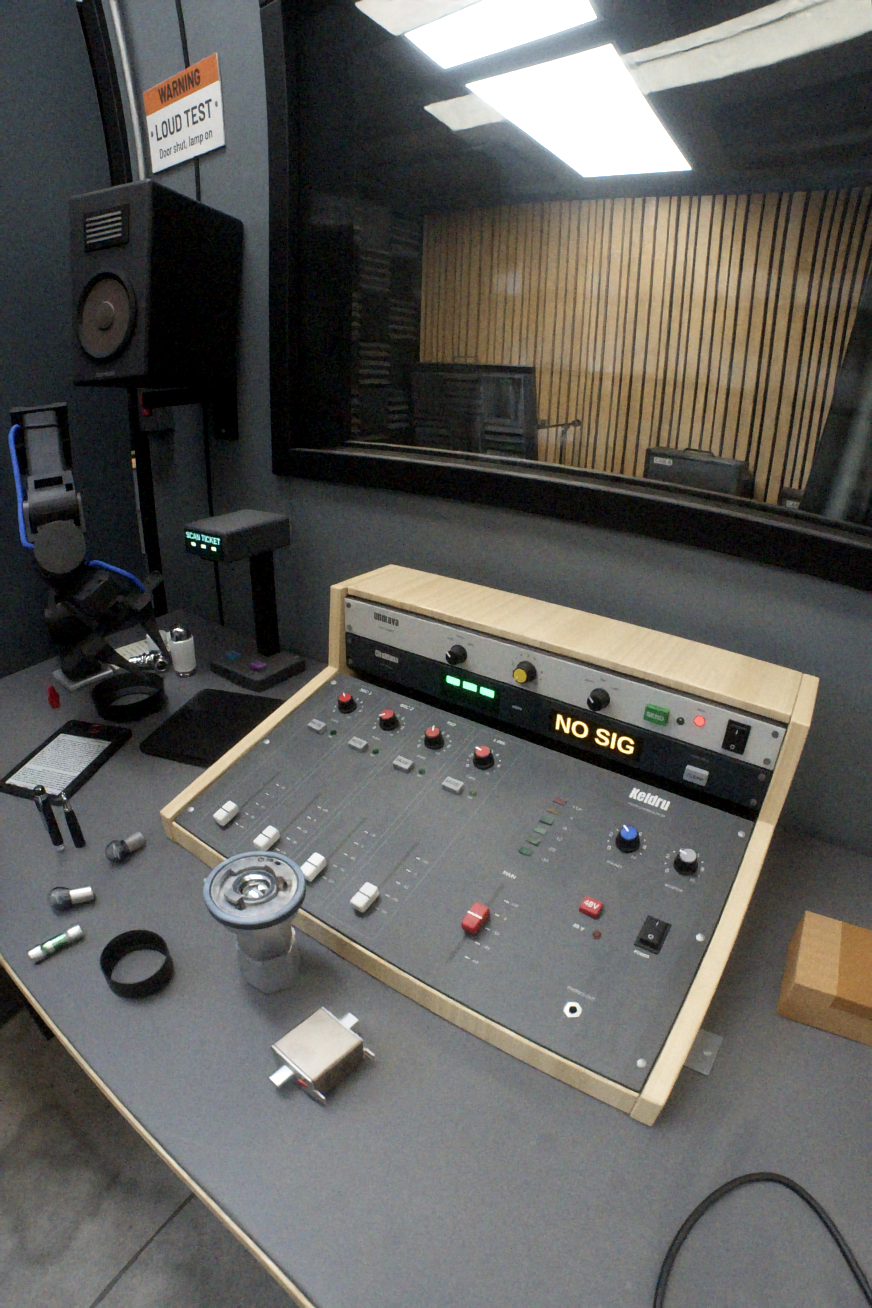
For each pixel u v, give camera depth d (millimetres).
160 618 1176
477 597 728
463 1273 296
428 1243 310
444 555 831
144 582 768
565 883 519
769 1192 332
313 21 676
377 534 881
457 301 3729
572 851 544
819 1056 417
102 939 503
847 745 618
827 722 623
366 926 506
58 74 800
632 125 2095
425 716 701
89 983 459
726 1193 333
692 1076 413
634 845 532
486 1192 340
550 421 3733
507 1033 426
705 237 2796
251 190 770
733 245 2741
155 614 1288
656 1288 288
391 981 485
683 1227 313
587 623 670
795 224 2541
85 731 790
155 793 700
